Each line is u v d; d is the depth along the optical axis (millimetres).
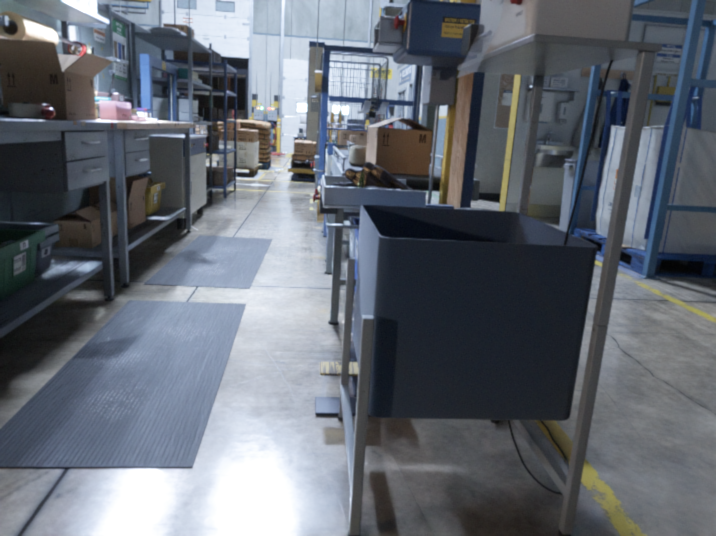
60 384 2012
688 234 4398
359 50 4159
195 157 5210
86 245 3201
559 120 6774
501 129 8467
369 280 1369
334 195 1877
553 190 7058
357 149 2917
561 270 1252
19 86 2354
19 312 2132
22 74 2344
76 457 1597
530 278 1251
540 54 1255
